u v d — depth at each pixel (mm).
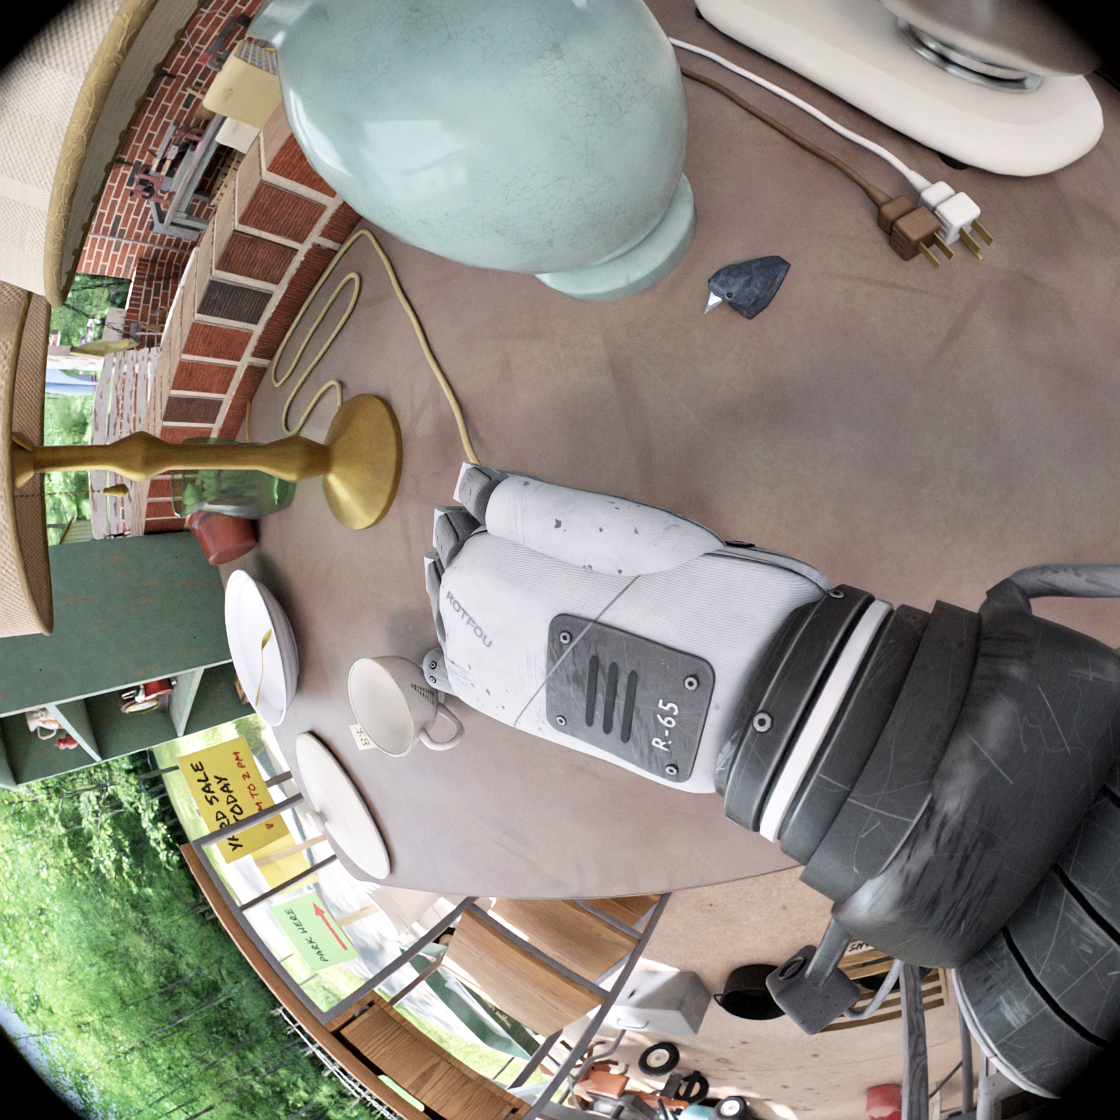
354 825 471
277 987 472
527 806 334
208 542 477
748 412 223
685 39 182
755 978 865
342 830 480
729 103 186
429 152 100
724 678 78
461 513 158
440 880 423
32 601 110
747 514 231
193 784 1028
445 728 372
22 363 142
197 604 671
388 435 356
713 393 232
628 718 92
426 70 71
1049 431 131
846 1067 687
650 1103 866
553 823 323
